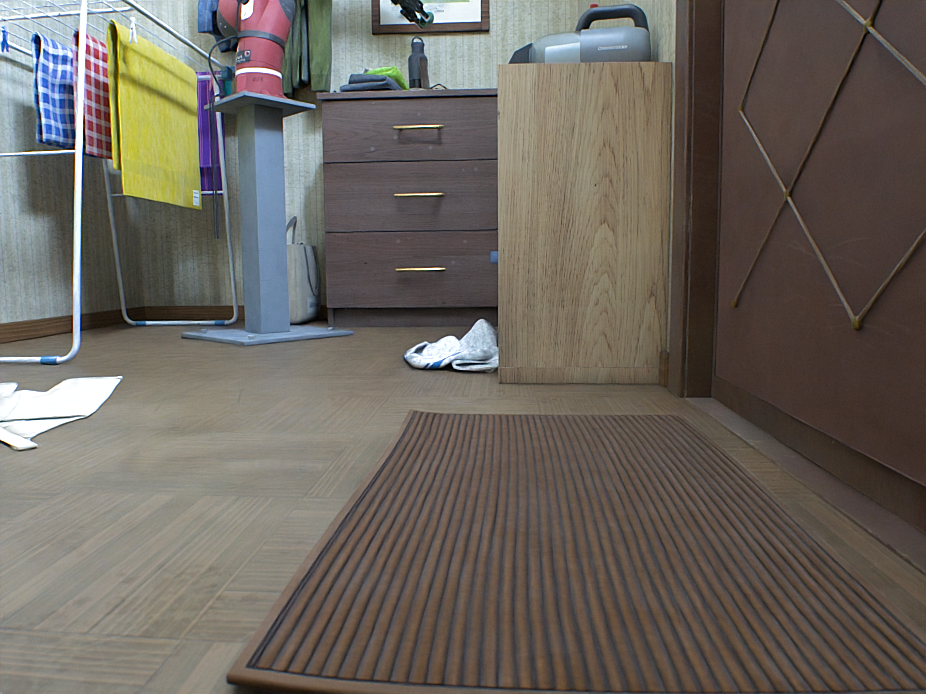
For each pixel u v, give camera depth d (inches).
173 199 82.63
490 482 24.82
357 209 88.72
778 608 15.31
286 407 39.64
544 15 98.80
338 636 14.38
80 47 57.42
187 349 68.35
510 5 98.90
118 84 69.94
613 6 48.48
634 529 20.22
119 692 12.74
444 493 23.65
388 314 91.50
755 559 17.95
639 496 23.12
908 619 14.58
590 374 46.62
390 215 88.58
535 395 42.78
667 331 46.13
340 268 89.83
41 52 71.65
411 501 22.83
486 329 55.72
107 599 16.45
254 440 32.07
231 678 12.75
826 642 13.82
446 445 30.01
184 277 106.87
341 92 86.51
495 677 12.91
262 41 74.89
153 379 49.88
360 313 91.70
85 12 57.59
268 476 26.51
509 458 27.91
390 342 73.23
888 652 13.34
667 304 45.73
